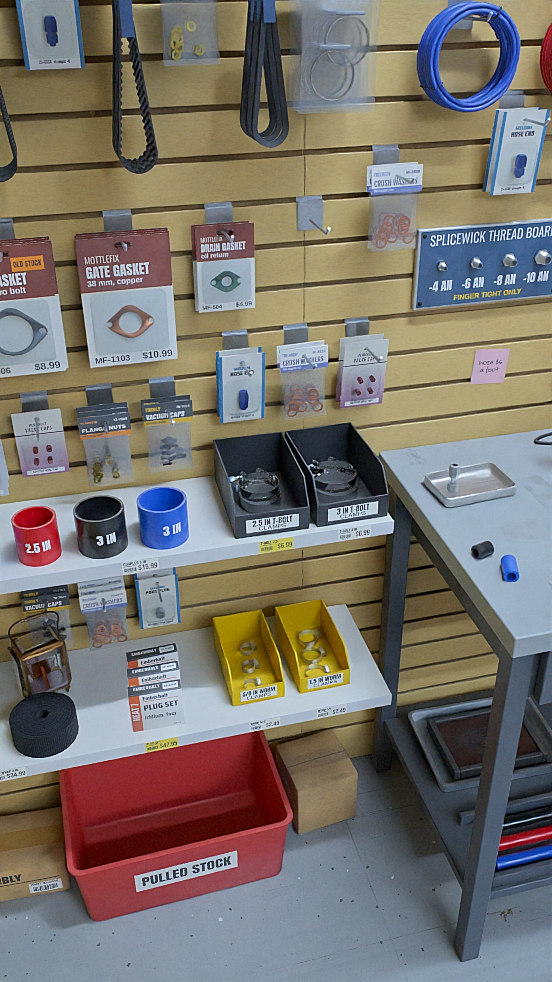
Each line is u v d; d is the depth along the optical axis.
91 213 1.465
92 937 1.885
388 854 2.049
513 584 1.443
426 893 1.964
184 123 1.418
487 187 1.587
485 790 1.576
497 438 1.869
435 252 1.624
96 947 1.866
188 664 1.849
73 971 1.823
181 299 1.567
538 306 1.751
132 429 1.668
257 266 1.568
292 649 1.779
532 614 1.378
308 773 2.061
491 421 1.864
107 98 1.372
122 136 1.405
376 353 1.654
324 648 1.880
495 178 1.548
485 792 1.577
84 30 1.318
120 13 1.206
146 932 1.893
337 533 1.592
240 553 1.561
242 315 1.607
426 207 1.590
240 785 2.188
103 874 1.819
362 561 1.970
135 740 1.673
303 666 1.834
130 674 1.690
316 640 1.889
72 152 1.399
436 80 1.411
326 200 1.541
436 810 1.929
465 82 1.495
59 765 1.641
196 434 1.707
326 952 1.851
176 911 1.934
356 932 1.888
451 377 1.784
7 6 1.290
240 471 1.741
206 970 1.822
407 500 1.701
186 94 1.397
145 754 2.063
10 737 1.682
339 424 1.743
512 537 1.557
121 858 2.043
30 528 1.466
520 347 1.789
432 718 2.153
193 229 1.487
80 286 1.451
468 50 1.470
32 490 1.681
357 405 1.716
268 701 1.756
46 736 1.617
